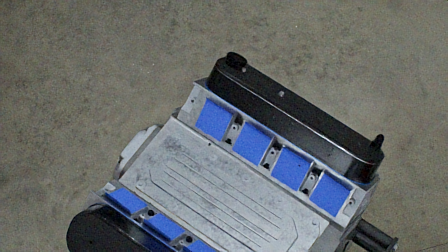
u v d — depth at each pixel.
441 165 3.310
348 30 3.555
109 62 3.507
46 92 3.457
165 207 2.164
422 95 3.432
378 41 3.533
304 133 2.120
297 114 2.131
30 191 3.288
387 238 2.211
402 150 3.337
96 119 3.406
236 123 2.201
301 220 2.145
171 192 2.171
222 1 3.618
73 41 3.550
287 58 3.504
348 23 3.569
